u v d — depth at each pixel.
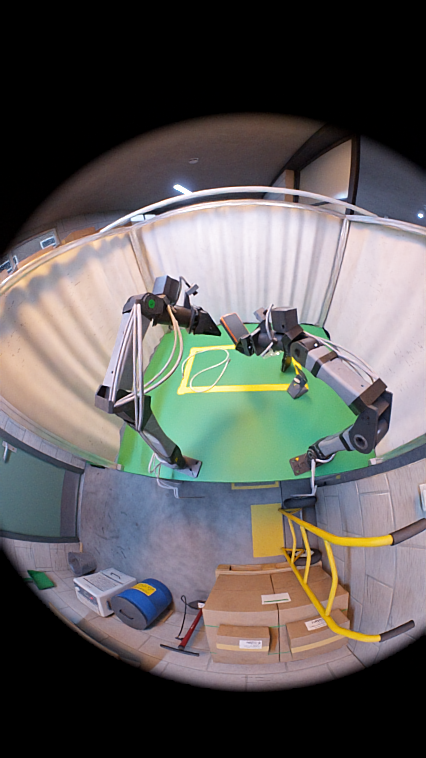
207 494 1.211
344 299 0.803
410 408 0.439
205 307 1.037
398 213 0.709
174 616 0.464
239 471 0.612
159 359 0.970
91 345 0.482
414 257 0.240
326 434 0.687
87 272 0.327
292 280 0.866
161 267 0.729
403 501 0.340
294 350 0.386
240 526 1.071
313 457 0.499
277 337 0.430
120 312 0.618
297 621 0.288
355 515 0.602
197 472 0.597
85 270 0.312
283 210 0.480
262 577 0.707
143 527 0.996
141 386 0.216
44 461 0.686
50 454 0.768
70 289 0.278
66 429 0.348
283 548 0.930
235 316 0.557
